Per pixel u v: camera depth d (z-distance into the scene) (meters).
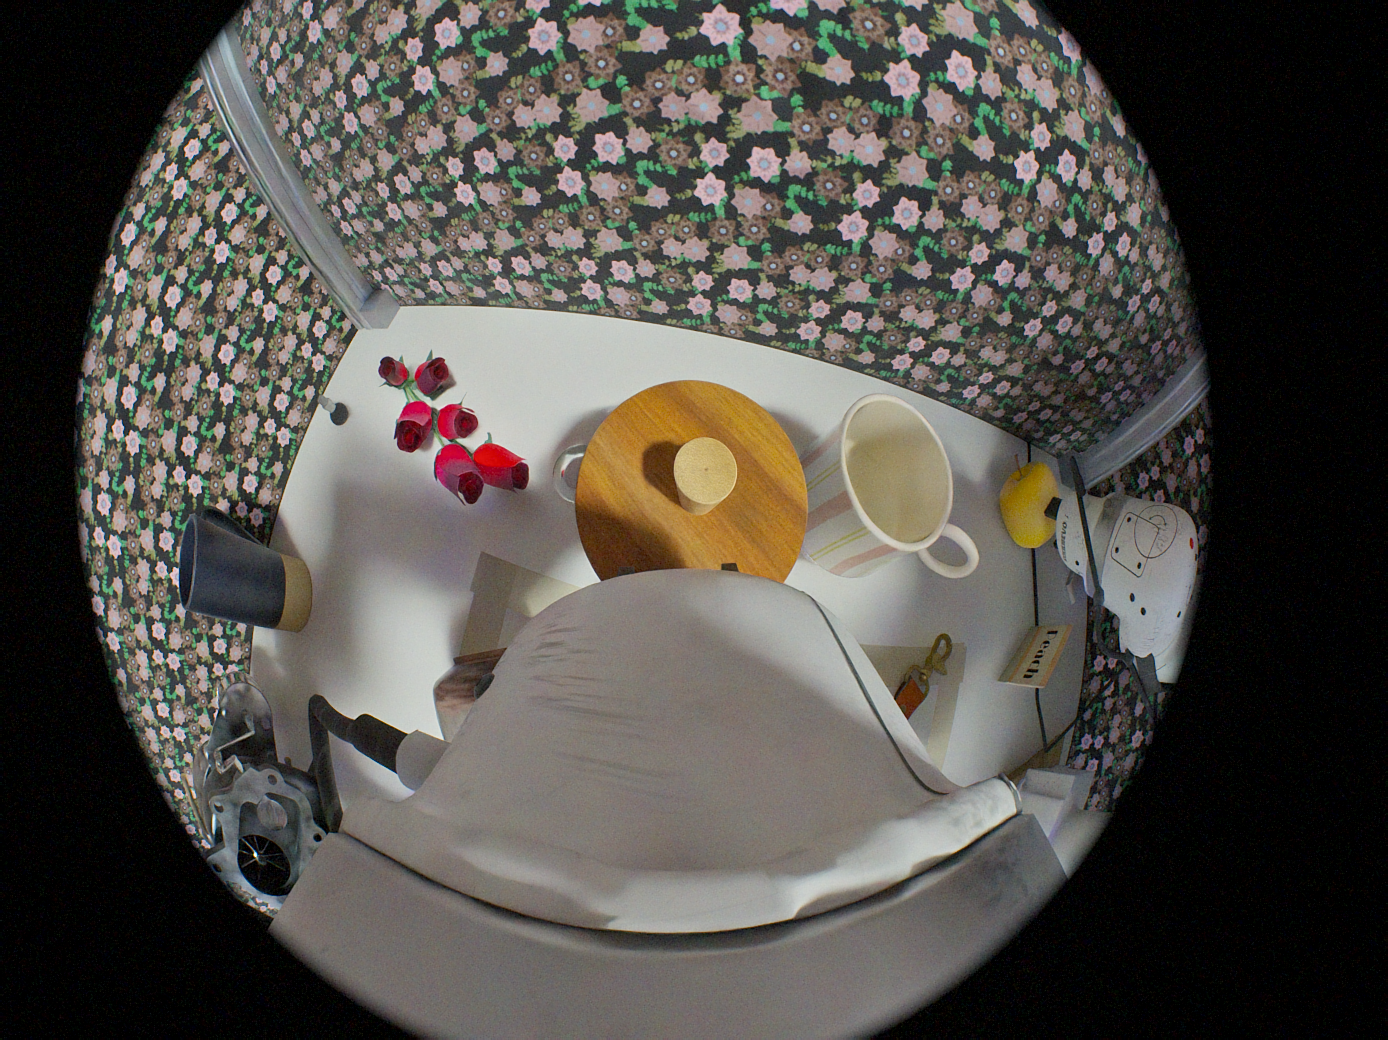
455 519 0.253
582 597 0.054
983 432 0.257
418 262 0.291
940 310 0.192
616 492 0.138
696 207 0.202
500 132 0.167
